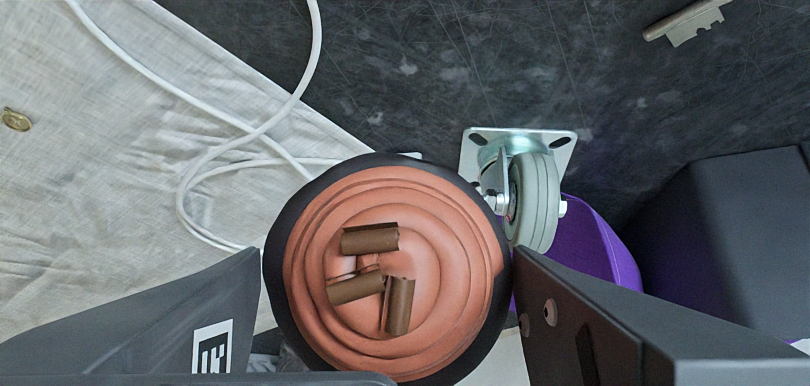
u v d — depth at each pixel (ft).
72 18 0.828
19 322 1.827
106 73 0.915
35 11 0.821
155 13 0.814
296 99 0.929
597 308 0.330
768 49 0.828
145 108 0.979
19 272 1.527
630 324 0.299
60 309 1.725
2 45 0.876
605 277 1.199
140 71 0.891
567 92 0.914
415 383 0.473
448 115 0.969
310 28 0.832
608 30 0.812
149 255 1.417
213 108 0.963
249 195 1.182
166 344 0.309
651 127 0.972
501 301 0.489
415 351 0.426
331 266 0.417
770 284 0.872
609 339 0.309
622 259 1.071
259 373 0.238
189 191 1.179
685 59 0.849
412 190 0.455
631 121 0.962
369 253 0.409
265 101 0.952
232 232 1.308
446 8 0.794
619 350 0.297
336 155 1.062
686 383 0.252
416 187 0.471
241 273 0.436
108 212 1.260
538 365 0.428
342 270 0.415
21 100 0.975
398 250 0.412
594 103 0.932
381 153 0.509
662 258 1.078
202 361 0.357
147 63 0.894
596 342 0.325
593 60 0.858
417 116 0.975
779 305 0.851
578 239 1.224
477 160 1.051
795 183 0.950
